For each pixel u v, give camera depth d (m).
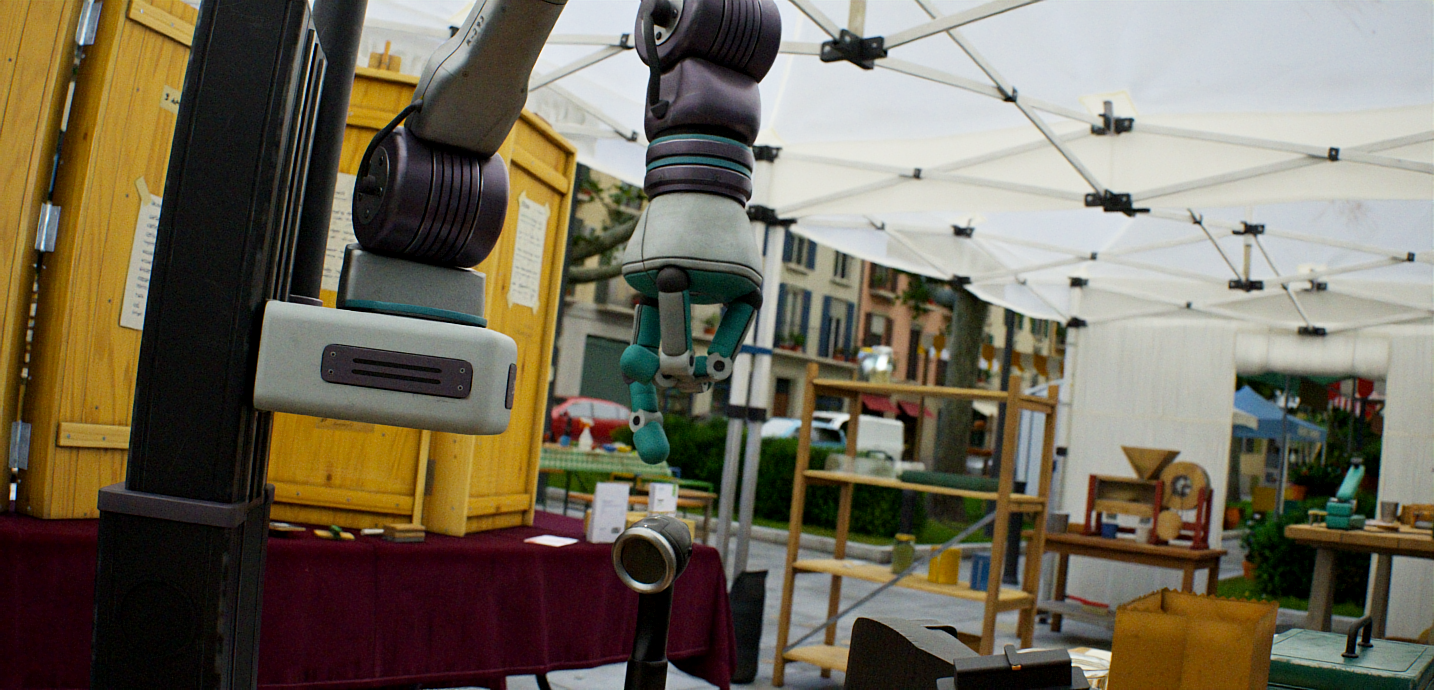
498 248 2.139
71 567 1.383
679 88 0.602
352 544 1.751
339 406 0.789
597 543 2.218
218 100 0.782
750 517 4.518
